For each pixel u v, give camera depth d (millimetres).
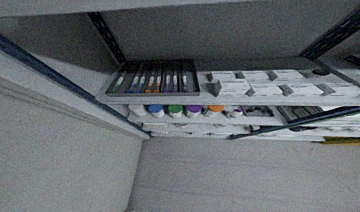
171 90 448
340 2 379
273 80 445
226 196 1066
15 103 313
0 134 287
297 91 364
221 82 369
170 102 415
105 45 576
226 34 497
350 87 363
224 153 1331
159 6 140
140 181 1187
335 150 1286
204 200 1055
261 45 540
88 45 479
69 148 473
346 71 471
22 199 331
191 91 437
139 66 598
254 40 518
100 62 554
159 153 1374
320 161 1219
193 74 517
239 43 535
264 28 467
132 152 1147
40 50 313
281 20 437
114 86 456
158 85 446
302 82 440
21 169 328
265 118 683
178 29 485
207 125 1043
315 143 1351
